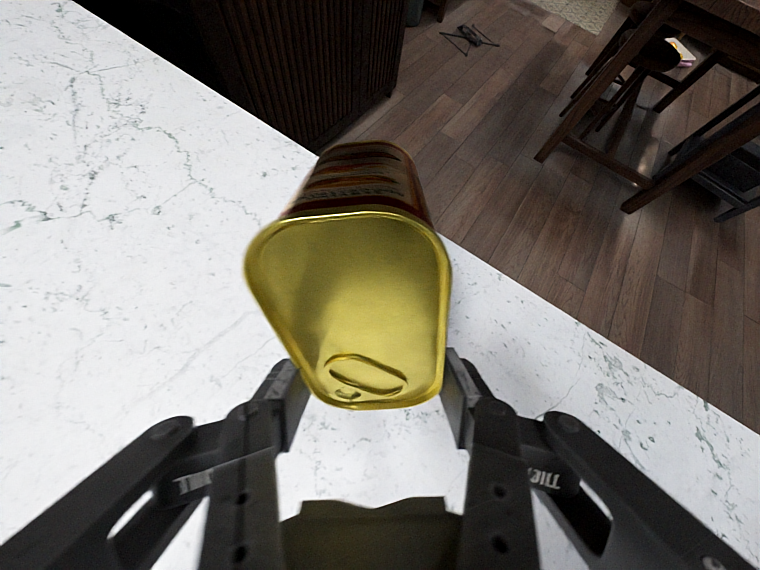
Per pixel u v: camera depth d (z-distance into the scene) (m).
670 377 1.096
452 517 0.052
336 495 0.184
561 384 0.240
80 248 0.222
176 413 0.188
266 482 0.051
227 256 0.238
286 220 0.058
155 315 0.210
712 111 2.057
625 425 0.234
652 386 0.253
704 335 1.206
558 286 1.189
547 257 1.244
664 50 1.273
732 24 0.867
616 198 1.485
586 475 0.062
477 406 0.080
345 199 0.069
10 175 0.237
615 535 0.055
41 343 0.192
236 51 0.688
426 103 1.558
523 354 0.245
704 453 0.235
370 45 1.101
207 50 0.646
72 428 0.176
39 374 0.185
